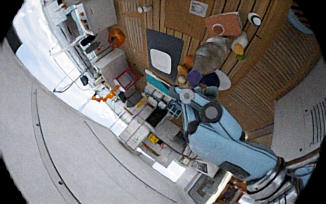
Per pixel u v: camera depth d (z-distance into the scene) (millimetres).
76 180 558
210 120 100
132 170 2062
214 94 159
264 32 180
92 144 1657
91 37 1665
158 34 548
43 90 1076
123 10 830
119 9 1308
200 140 99
